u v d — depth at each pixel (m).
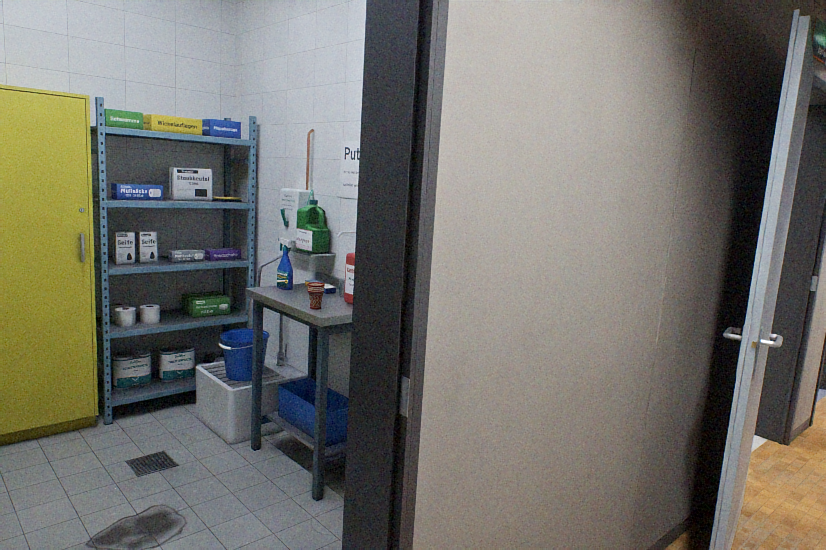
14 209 2.914
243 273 4.079
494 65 1.340
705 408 2.623
